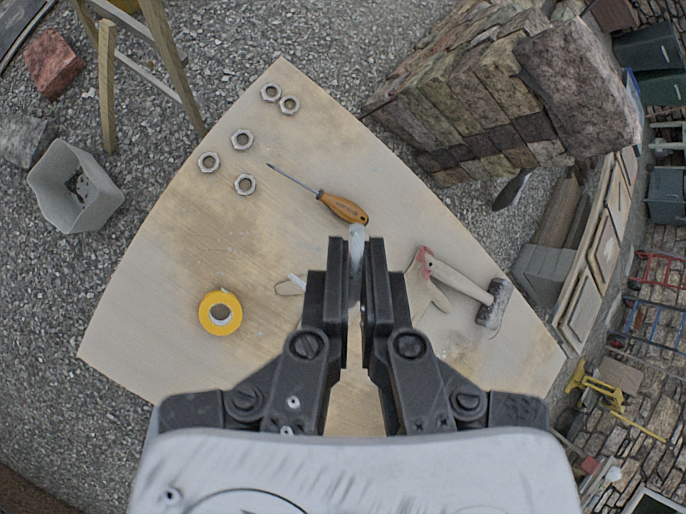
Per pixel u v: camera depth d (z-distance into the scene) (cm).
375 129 131.7
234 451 5.4
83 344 38.0
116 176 94.4
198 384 46.6
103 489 99.3
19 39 57.1
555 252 156.0
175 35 92.8
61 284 89.6
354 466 5.2
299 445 5.6
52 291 88.0
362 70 124.9
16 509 56.8
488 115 85.5
